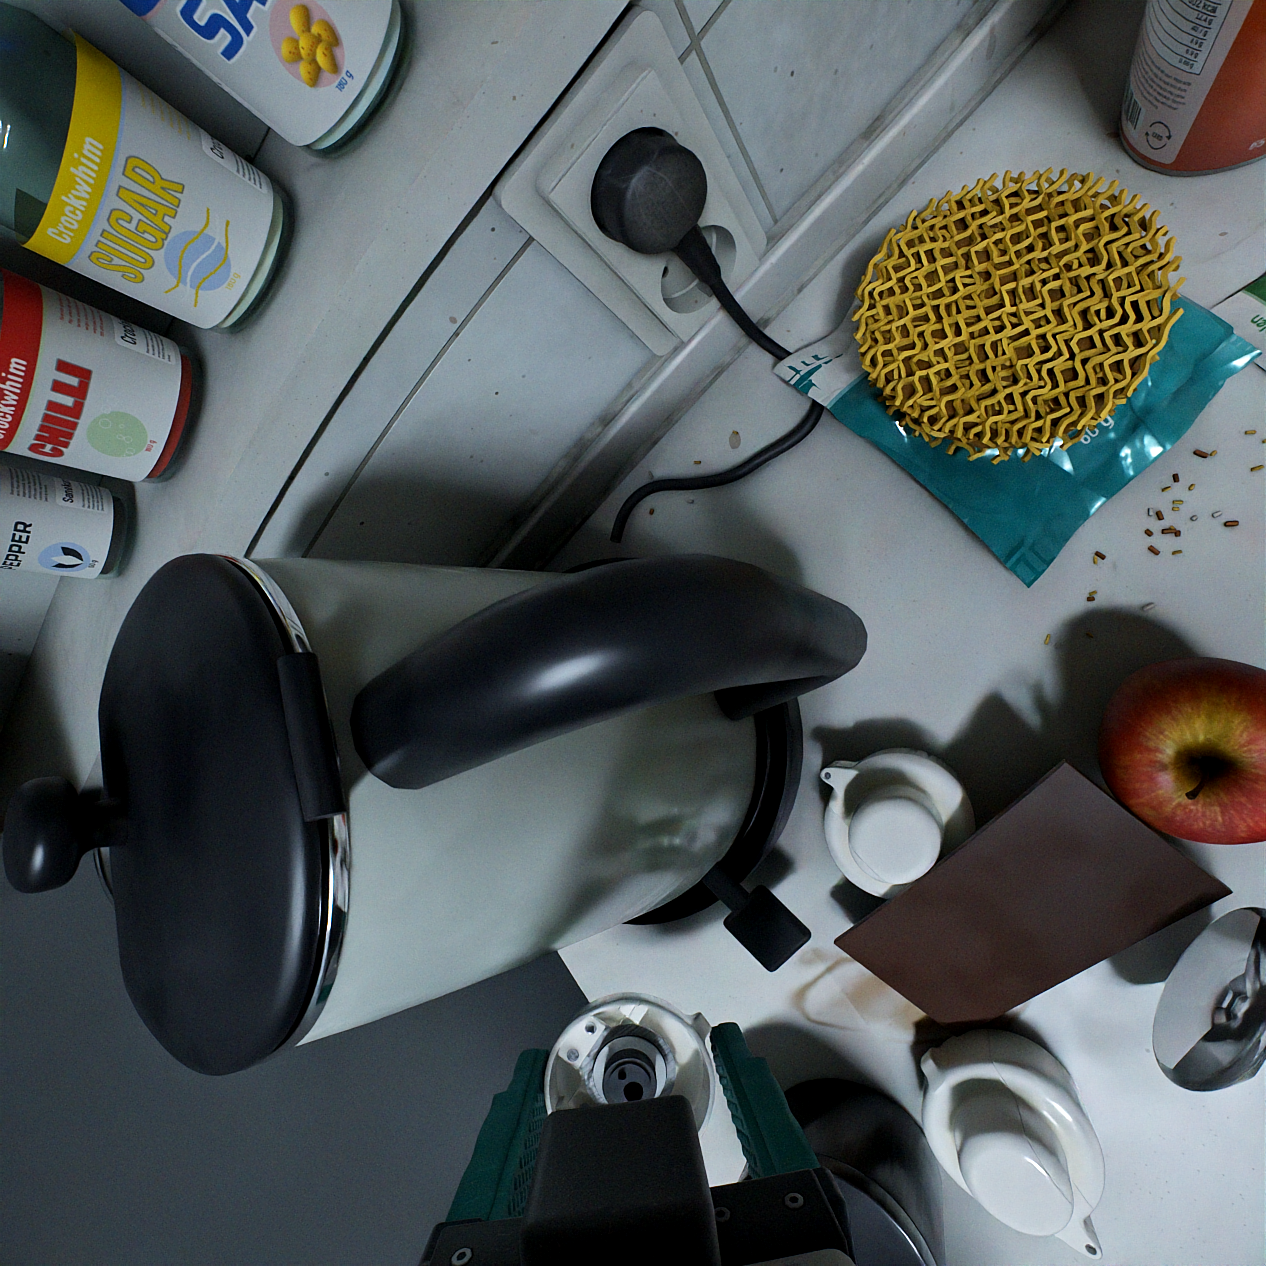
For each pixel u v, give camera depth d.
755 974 0.265
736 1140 0.261
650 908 0.220
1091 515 0.213
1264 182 0.192
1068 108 0.224
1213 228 0.197
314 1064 0.241
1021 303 0.185
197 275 0.167
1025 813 0.181
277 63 0.143
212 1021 0.099
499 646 0.086
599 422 0.292
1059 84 0.226
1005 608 0.228
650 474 0.313
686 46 0.169
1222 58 0.163
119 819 0.115
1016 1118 0.179
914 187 0.255
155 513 0.226
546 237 0.191
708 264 0.209
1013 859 0.187
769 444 0.284
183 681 0.107
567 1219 0.080
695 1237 0.078
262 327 0.191
